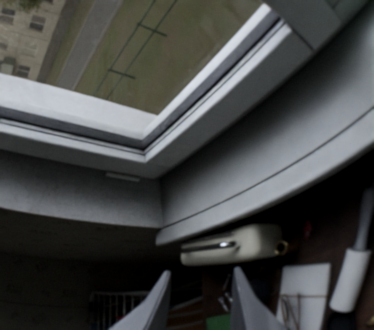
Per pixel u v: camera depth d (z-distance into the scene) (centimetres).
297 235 39.4
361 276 20.6
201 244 49.8
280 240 37.5
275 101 36.8
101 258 111.6
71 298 112.8
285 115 34.4
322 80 28.0
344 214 30.3
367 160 27.8
